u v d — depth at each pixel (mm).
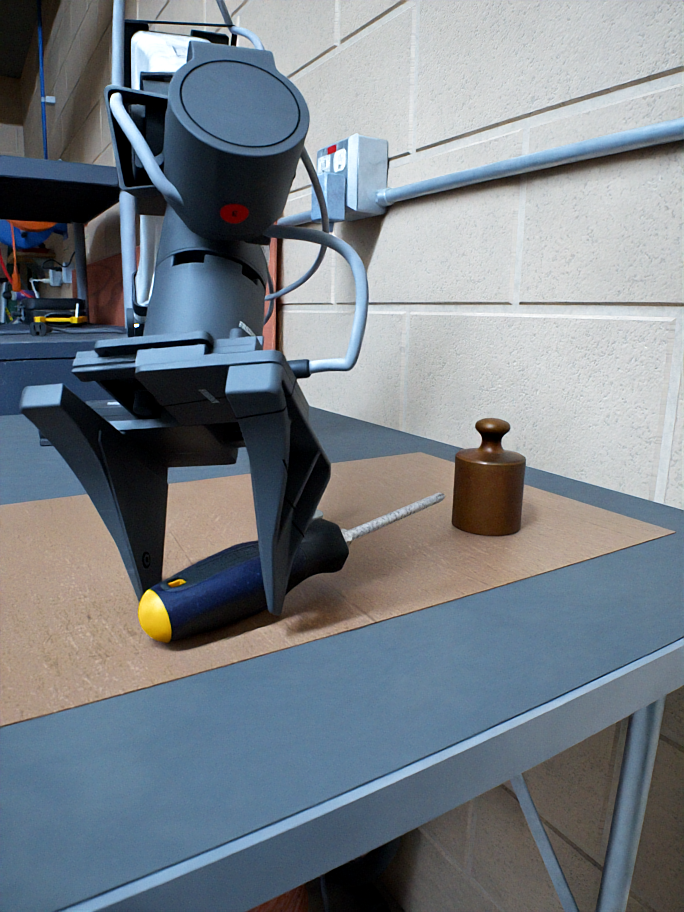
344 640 302
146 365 244
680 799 592
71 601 333
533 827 586
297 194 1127
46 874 169
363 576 374
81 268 2514
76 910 159
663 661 294
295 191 1131
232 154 235
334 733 234
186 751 222
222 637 301
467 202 760
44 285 4372
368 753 223
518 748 245
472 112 735
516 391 726
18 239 3201
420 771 216
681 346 555
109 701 249
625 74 564
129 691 255
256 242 287
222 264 292
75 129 2877
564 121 628
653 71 541
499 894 838
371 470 627
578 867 712
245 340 249
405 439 789
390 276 909
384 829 213
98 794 200
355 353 284
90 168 1700
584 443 652
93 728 232
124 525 285
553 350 674
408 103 833
